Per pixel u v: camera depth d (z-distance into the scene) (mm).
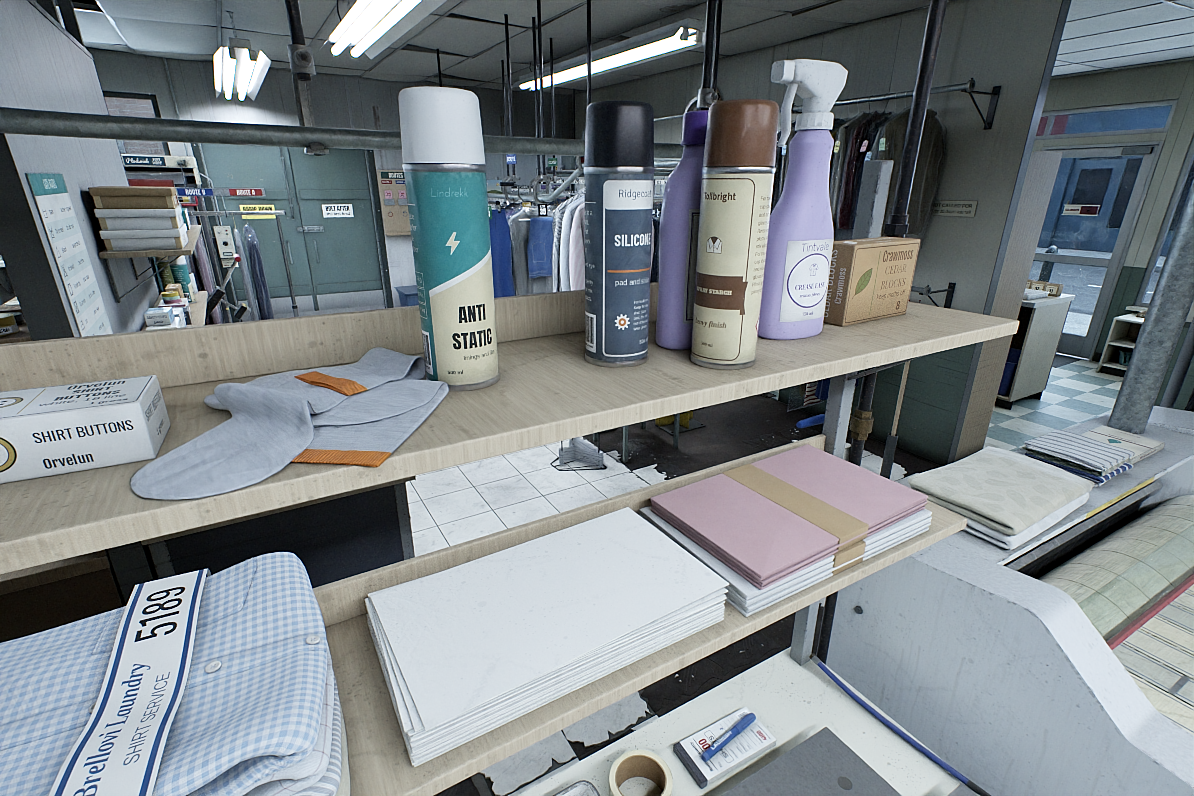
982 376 3937
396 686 543
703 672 2353
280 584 538
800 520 782
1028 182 3488
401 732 540
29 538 306
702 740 1037
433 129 441
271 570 550
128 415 373
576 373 563
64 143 1806
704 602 650
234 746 389
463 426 441
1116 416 1688
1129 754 861
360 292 6770
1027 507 1160
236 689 450
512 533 757
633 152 514
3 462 353
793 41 4456
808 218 640
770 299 668
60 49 2059
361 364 567
